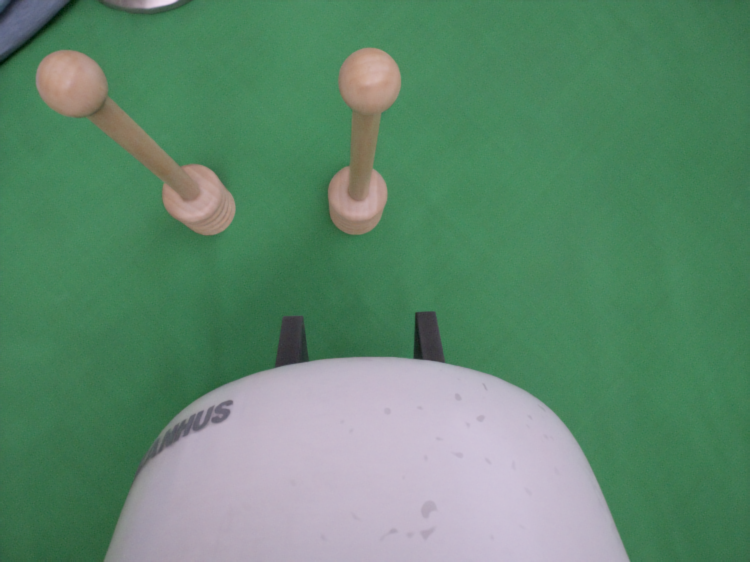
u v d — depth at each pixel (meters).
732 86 0.221
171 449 0.075
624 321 0.208
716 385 0.208
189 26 0.212
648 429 0.205
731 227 0.214
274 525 0.058
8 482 0.191
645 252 0.211
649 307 0.209
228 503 0.062
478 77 0.215
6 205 0.201
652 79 0.219
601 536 0.065
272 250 0.204
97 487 0.193
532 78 0.216
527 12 0.219
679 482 0.203
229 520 0.060
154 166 0.141
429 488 0.061
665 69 0.220
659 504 0.202
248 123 0.209
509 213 0.210
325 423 0.068
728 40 0.223
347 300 0.204
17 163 0.203
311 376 0.076
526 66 0.217
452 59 0.215
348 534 0.056
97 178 0.204
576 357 0.206
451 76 0.215
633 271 0.210
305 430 0.068
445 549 0.055
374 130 0.121
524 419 0.075
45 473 0.192
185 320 0.200
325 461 0.063
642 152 0.216
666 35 0.221
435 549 0.055
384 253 0.206
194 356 0.199
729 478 0.204
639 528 0.201
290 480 0.062
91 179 0.204
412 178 0.210
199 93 0.209
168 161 0.146
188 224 0.185
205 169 0.180
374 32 0.215
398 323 0.204
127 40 0.210
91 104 0.100
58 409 0.195
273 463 0.064
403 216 0.208
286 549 0.055
